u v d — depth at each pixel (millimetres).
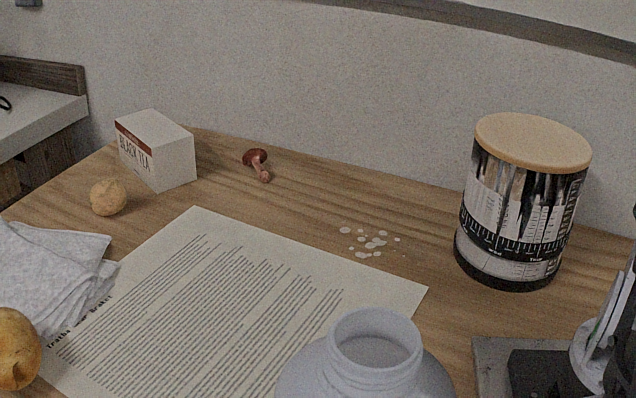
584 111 637
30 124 895
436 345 519
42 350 485
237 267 611
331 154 838
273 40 785
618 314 322
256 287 584
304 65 784
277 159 830
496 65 663
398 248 651
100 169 793
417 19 679
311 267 616
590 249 656
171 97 922
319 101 802
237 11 786
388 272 613
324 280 598
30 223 667
